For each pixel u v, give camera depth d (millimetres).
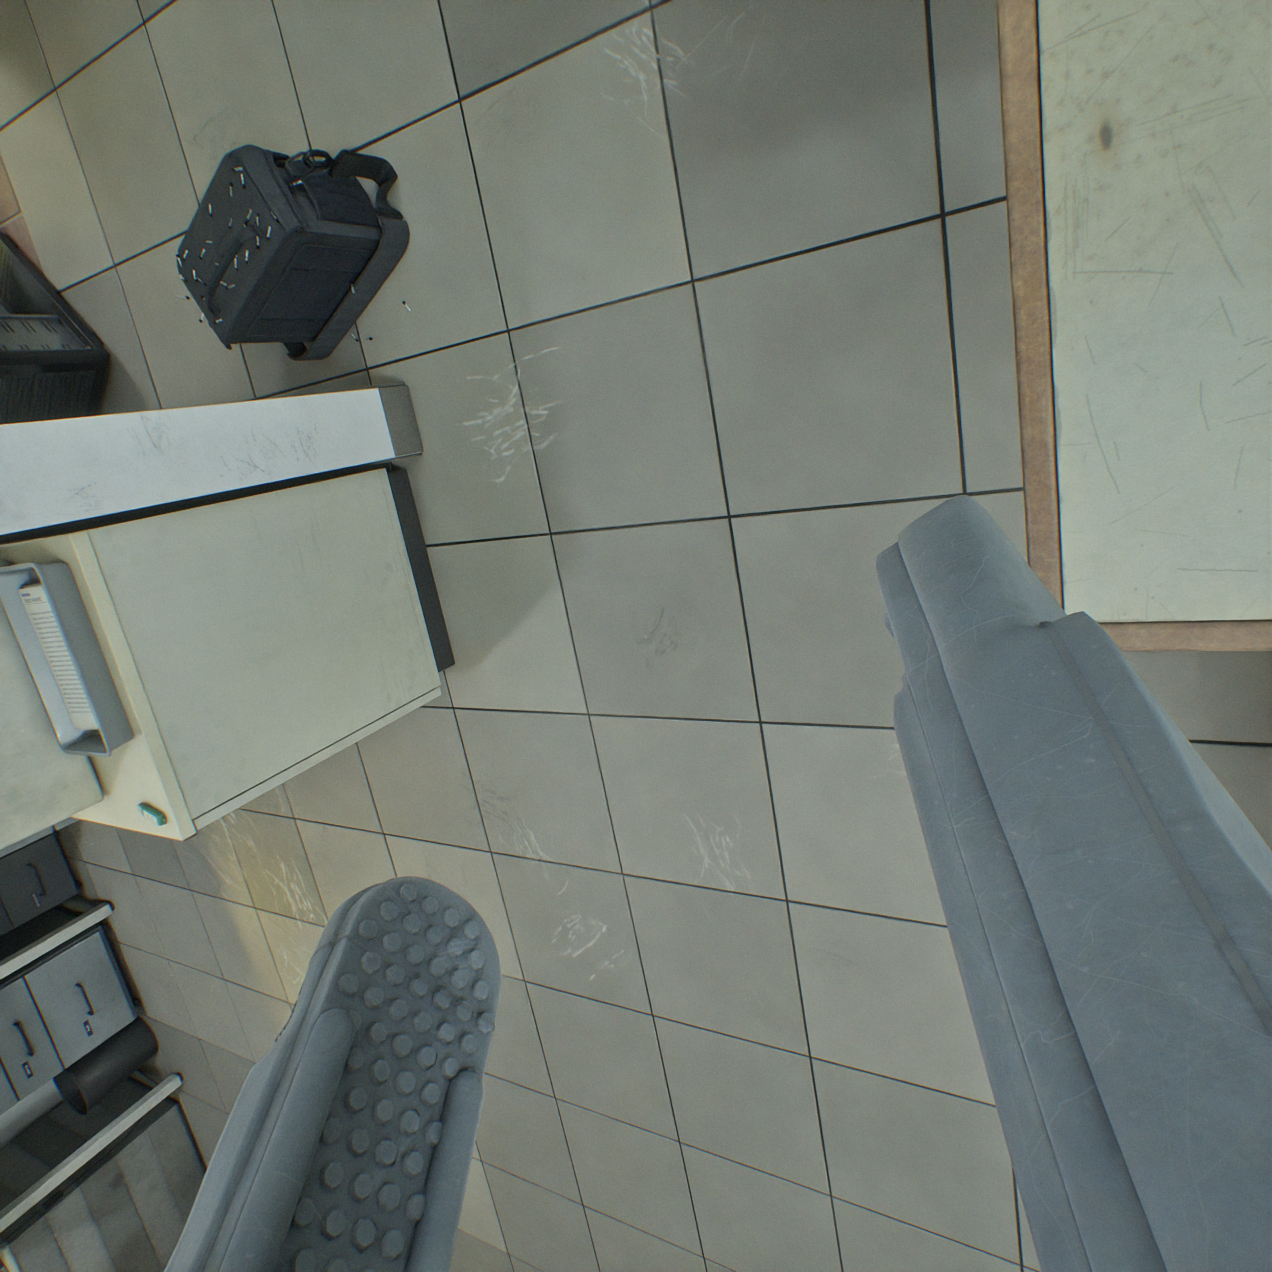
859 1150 1494
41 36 1627
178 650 1128
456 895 131
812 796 1303
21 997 2682
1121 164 256
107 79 1575
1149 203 256
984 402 1001
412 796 1816
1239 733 977
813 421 1113
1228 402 262
